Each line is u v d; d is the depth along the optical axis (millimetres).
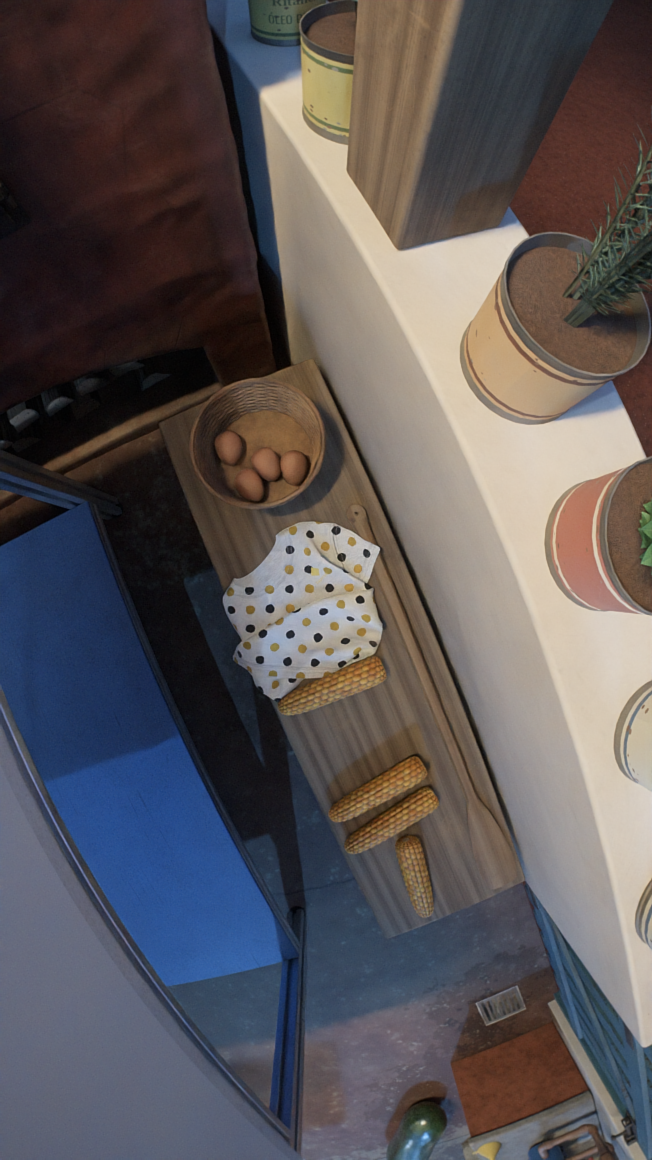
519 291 311
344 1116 1222
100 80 317
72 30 249
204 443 752
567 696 408
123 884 1011
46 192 428
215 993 1236
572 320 304
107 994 394
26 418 1124
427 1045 1231
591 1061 904
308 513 812
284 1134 491
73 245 533
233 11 424
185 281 725
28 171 388
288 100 420
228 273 753
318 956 1239
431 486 550
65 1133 220
